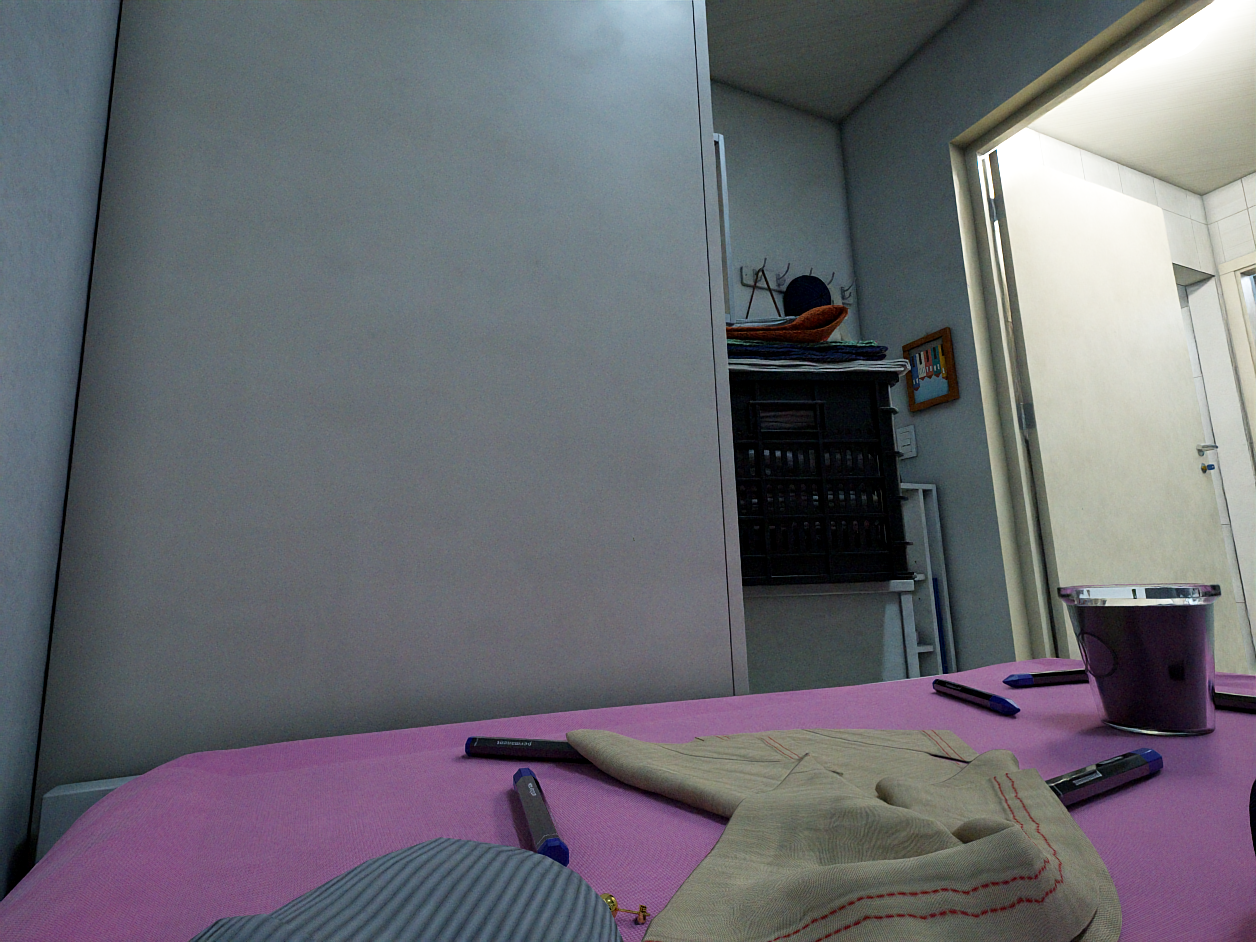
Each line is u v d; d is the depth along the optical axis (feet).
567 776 1.221
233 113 1.821
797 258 8.692
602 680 1.987
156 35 1.773
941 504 7.647
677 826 0.953
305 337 1.801
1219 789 1.029
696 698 2.107
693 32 2.590
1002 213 7.605
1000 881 0.585
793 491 3.267
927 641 7.338
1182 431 8.356
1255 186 11.022
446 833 0.957
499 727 1.571
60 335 1.467
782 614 3.250
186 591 1.590
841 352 3.254
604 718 1.663
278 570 1.679
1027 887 0.586
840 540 3.083
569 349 2.129
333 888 0.371
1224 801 0.977
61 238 1.451
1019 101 7.107
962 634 7.329
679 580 2.154
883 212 8.642
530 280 2.113
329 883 0.384
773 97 8.940
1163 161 10.657
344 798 1.137
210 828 1.003
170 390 1.647
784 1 7.458
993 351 7.404
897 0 7.495
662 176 2.406
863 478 3.129
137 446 1.599
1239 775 1.093
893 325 8.412
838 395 3.209
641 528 2.128
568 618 1.976
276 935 0.305
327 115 1.930
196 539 1.617
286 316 1.790
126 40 1.740
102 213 1.651
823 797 0.881
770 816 0.886
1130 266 8.508
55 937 0.640
